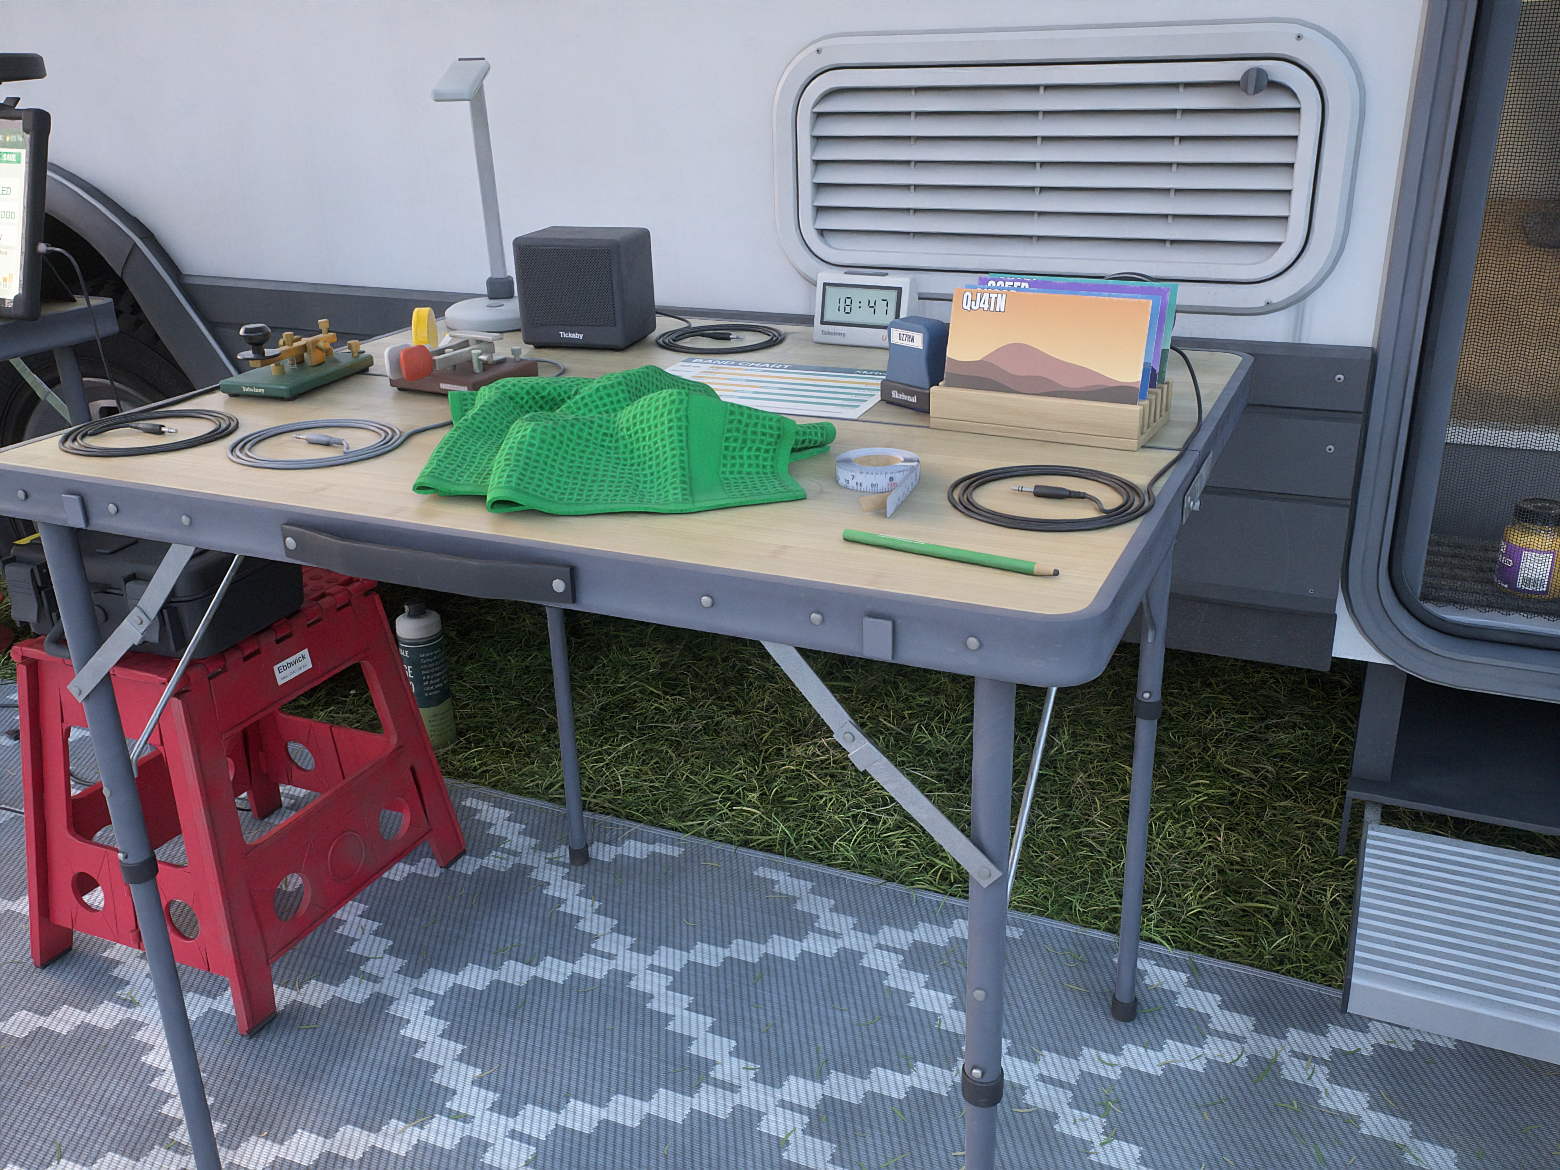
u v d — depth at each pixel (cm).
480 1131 129.4
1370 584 124.5
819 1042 139.0
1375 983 111.0
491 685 218.5
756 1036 140.1
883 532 78.4
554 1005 145.8
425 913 161.4
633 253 123.5
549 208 146.9
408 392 112.3
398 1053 139.7
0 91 174.0
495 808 183.0
